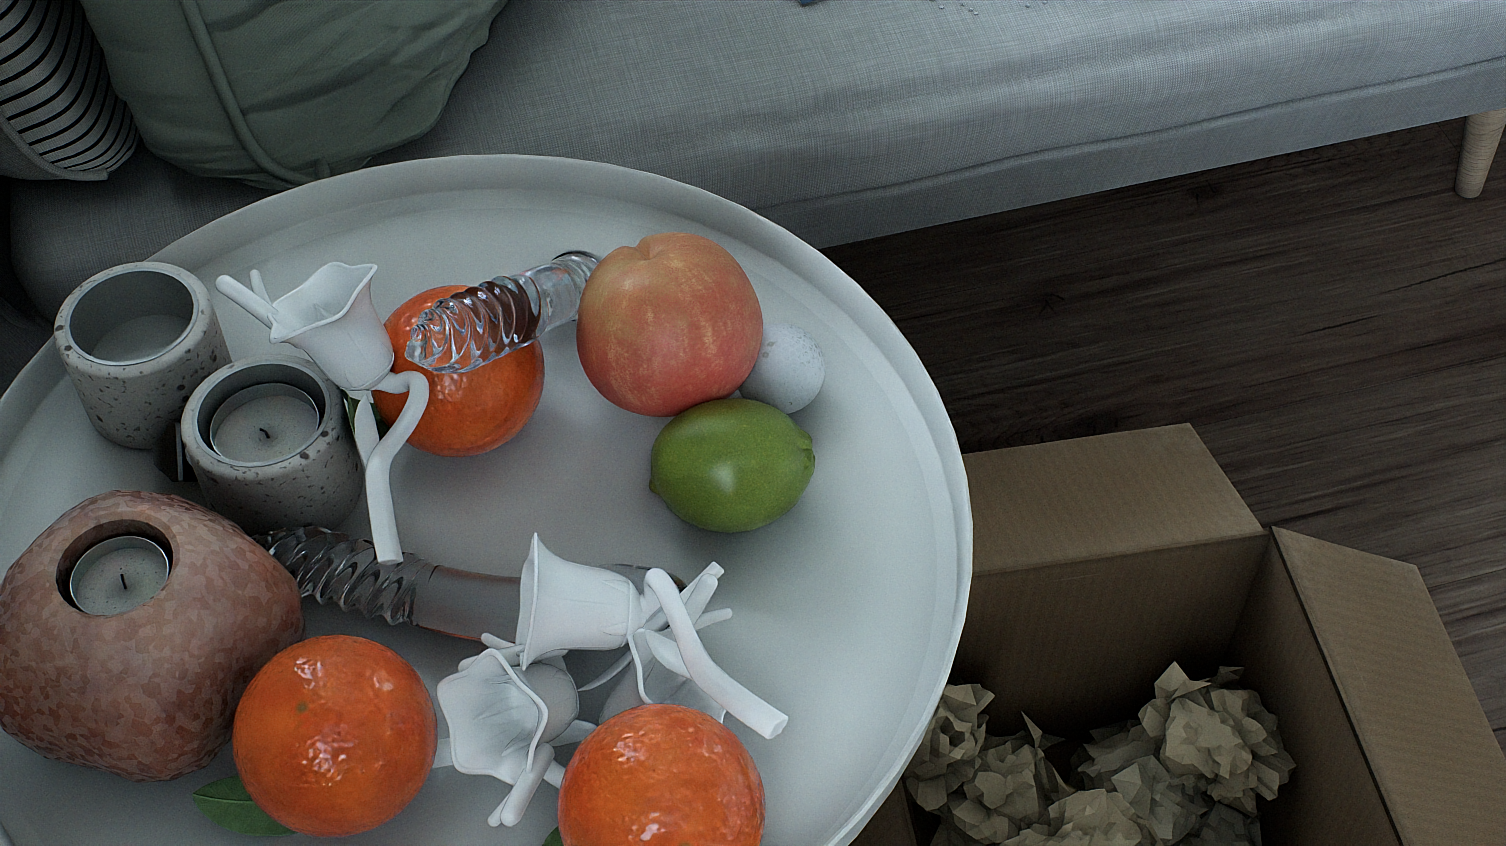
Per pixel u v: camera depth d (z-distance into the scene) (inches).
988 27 46.51
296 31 40.51
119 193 43.23
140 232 42.84
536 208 37.98
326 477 31.78
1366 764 41.60
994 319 62.61
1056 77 46.60
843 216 53.43
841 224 53.81
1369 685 43.44
